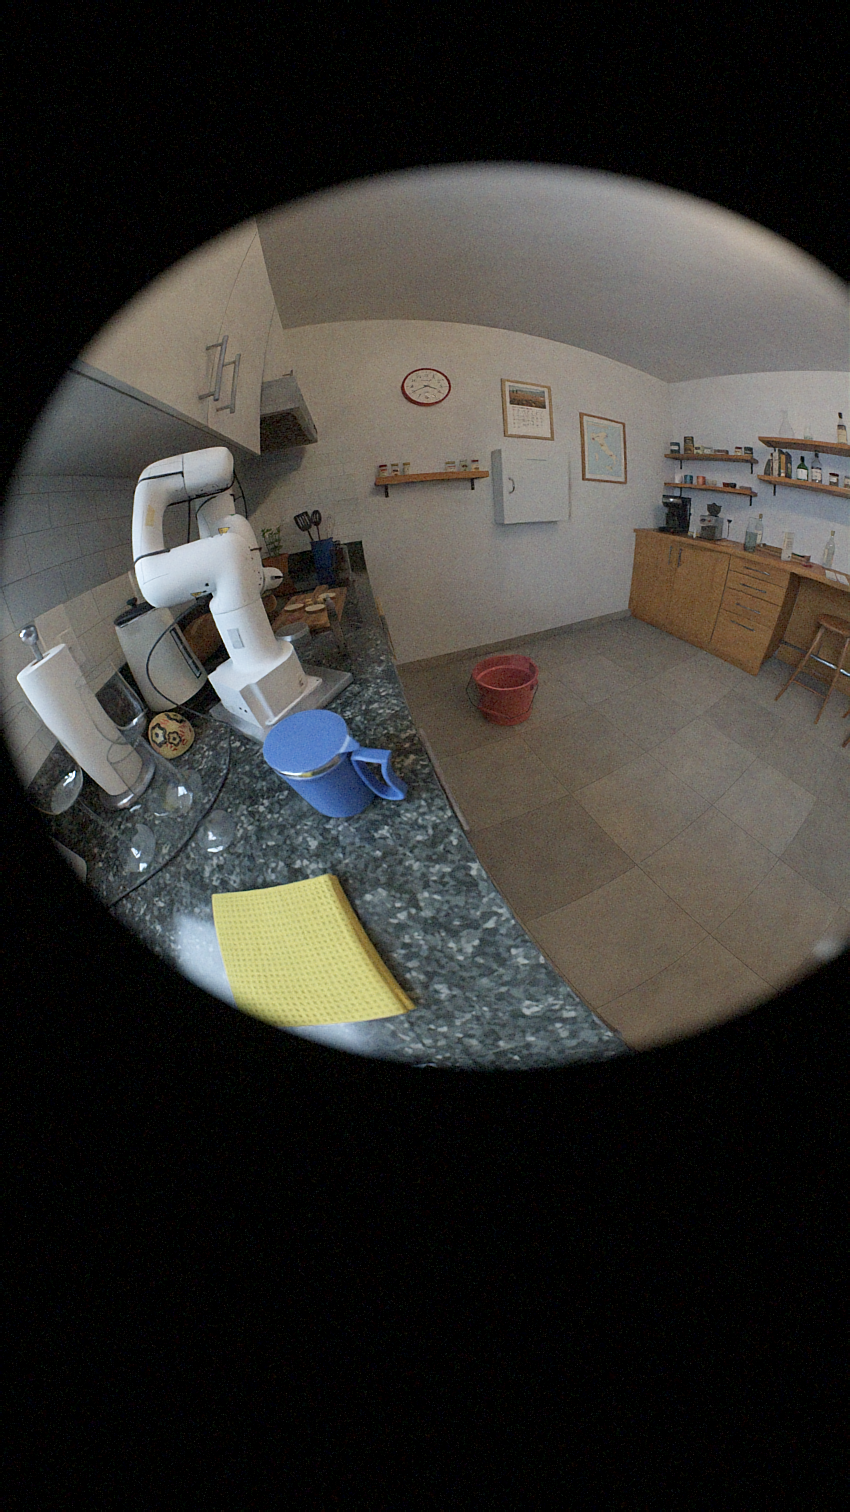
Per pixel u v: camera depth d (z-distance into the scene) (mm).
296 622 673
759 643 1545
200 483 276
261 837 179
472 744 1391
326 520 1415
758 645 1554
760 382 1129
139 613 258
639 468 2123
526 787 1129
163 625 302
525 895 648
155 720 234
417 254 430
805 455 1142
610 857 757
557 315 1028
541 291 780
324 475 1306
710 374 1423
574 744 1351
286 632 573
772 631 1441
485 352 1295
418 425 1395
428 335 1117
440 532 1728
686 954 284
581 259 471
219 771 246
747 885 453
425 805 254
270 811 214
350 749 212
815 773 784
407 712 395
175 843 121
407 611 1844
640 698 1629
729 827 733
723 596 1760
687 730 1323
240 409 423
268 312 334
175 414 197
